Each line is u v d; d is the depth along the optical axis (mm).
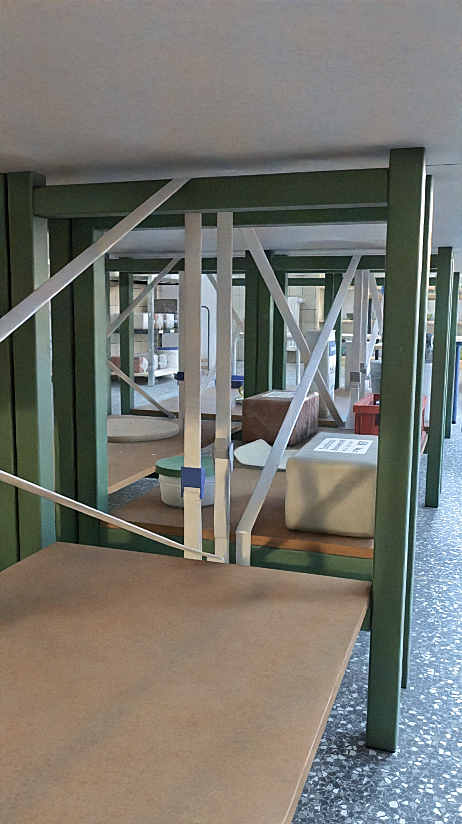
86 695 653
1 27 482
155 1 439
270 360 2211
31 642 756
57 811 501
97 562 998
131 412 2577
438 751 927
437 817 806
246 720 615
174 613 832
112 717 618
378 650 909
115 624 801
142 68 561
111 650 740
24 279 1003
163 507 1283
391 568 889
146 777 539
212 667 707
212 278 2551
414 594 1447
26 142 812
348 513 1110
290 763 557
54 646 747
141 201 933
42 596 877
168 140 795
